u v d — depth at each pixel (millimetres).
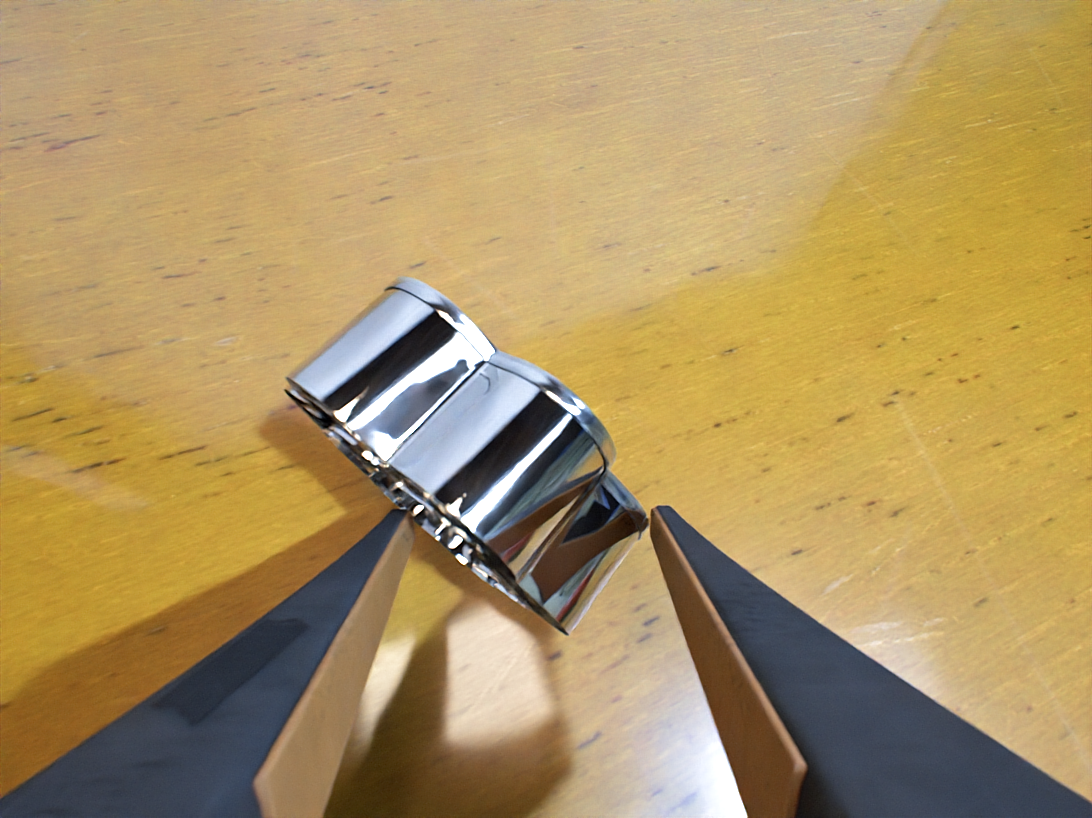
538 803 142
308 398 117
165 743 60
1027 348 214
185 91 241
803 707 65
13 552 159
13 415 176
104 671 148
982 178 253
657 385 196
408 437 103
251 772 57
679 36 281
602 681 155
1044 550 180
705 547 107
